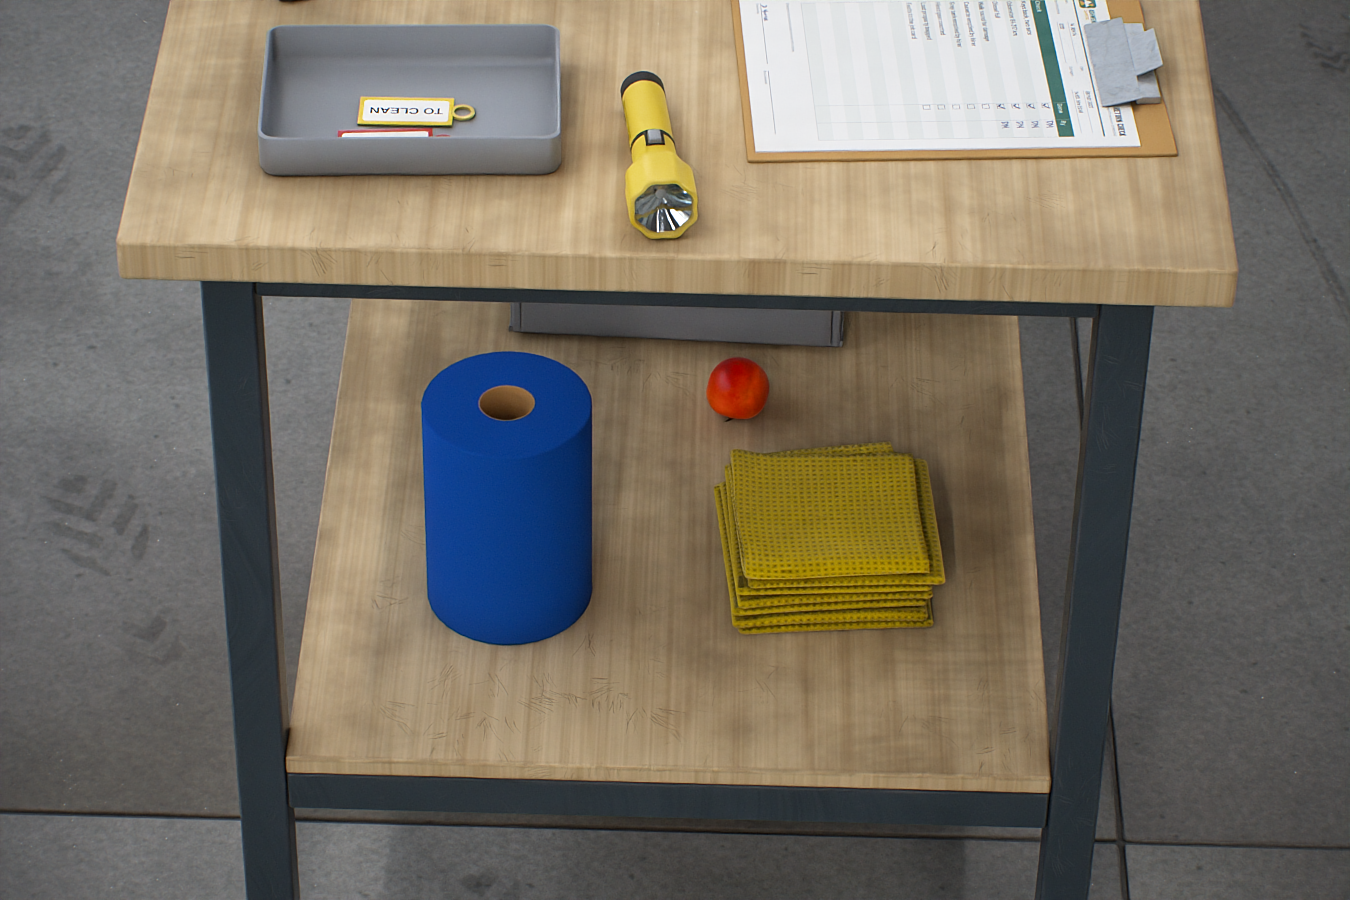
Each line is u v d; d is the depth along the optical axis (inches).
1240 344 159.11
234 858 135.67
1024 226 111.25
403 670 128.14
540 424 125.55
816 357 141.37
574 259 110.08
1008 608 130.97
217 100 115.51
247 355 114.94
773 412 138.88
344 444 137.12
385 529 133.62
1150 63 116.52
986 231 111.03
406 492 135.15
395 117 114.57
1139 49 117.27
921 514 131.44
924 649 129.33
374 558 132.44
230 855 135.78
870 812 125.80
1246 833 137.38
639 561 132.53
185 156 113.27
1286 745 140.87
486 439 124.92
